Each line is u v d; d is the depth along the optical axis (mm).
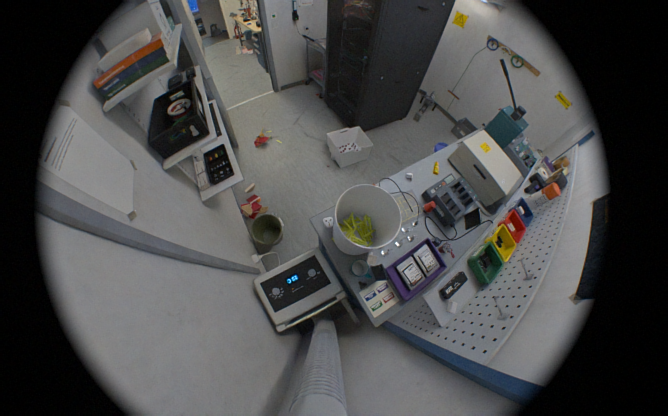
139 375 162
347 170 2161
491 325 300
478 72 1760
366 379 451
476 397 178
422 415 213
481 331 310
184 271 498
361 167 2183
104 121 309
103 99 305
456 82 2166
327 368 432
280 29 1870
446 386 254
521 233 523
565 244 299
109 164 313
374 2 913
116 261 254
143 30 280
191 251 557
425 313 610
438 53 2109
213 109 1213
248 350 569
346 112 2389
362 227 923
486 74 1674
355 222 929
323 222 967
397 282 844
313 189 2056
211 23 4296
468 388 210
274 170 2148
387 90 1813
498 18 1041
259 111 2582
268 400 435
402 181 1074
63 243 140
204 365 329
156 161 586
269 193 2029
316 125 2450
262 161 2199
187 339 339
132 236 308
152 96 673
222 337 482
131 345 187
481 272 467
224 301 643
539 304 247
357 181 2105
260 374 519
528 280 317
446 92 2431
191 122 564
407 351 488
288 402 476
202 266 630
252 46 3411
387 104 2043
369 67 1426
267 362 628
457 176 1107
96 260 203
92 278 178
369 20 1073
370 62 1376
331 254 903
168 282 396
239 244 1277
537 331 197
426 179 1086
